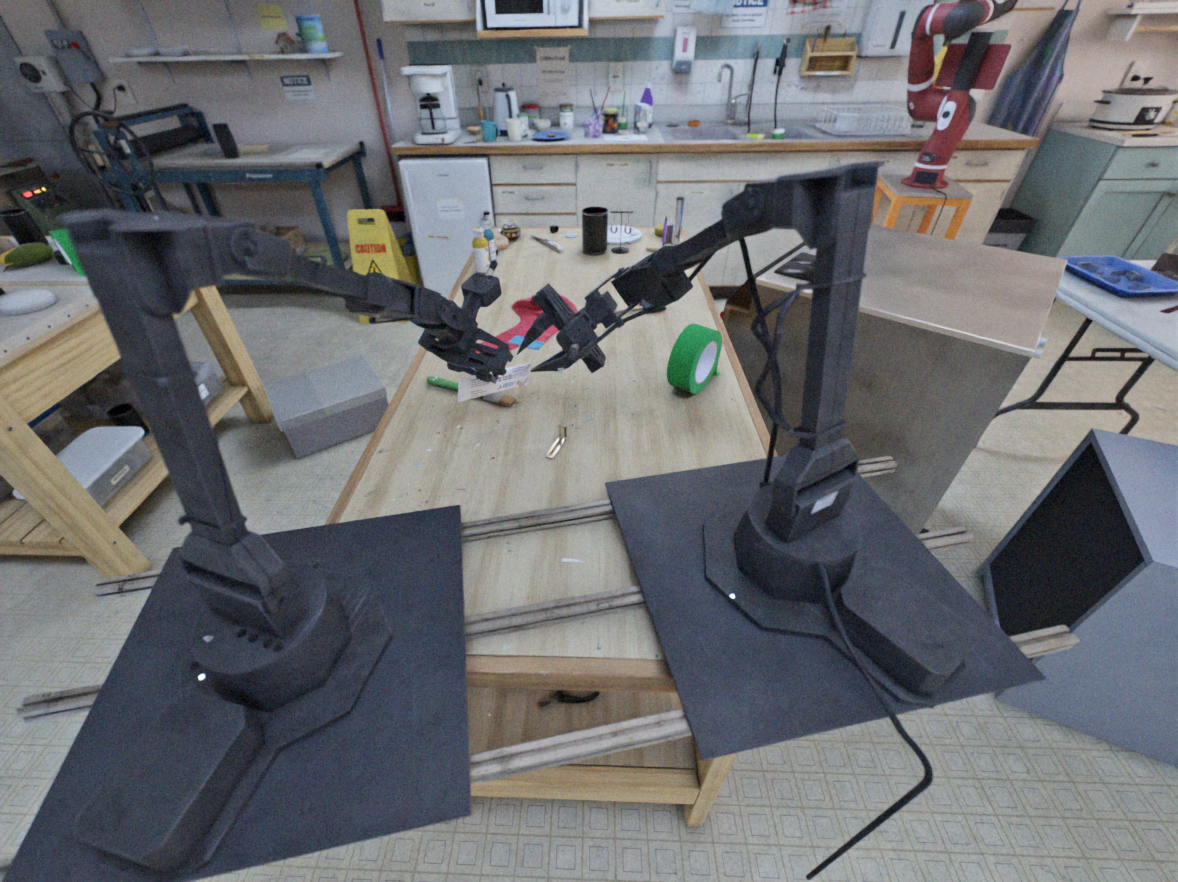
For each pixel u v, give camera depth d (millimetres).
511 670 572
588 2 2562
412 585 629
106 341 1604
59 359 1464
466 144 2763
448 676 541
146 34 2979
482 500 776
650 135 2885
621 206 2930
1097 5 2747
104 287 338
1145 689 1151
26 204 2926
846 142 2663
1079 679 1212
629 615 623
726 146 2695
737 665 545
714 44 2906
